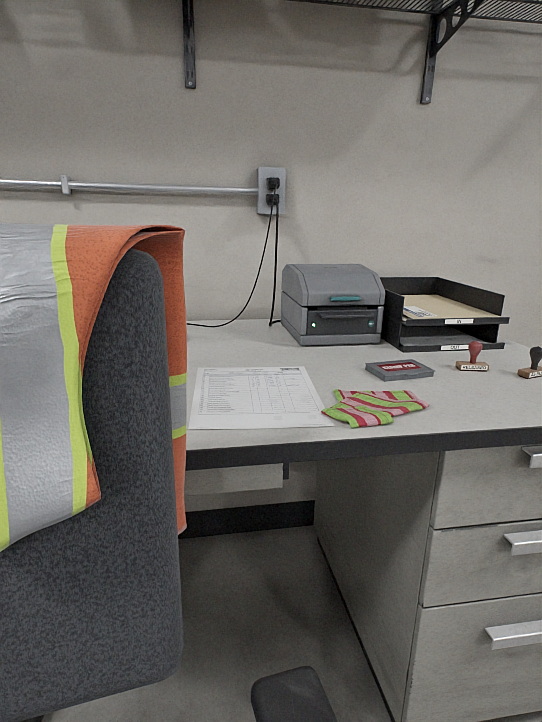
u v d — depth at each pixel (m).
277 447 0.647
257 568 1.440
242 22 1.137
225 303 1.343
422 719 0.938
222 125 1.198
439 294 1.383
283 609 1.297
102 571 0.437
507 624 0.897
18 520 0.363
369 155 1.287
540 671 0.957
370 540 1.071
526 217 1.428
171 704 1.049
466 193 1.370
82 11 1.076
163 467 0.437
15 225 0.368
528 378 0.922
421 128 1.290
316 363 0.989
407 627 0.905
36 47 1.081
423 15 1.205
